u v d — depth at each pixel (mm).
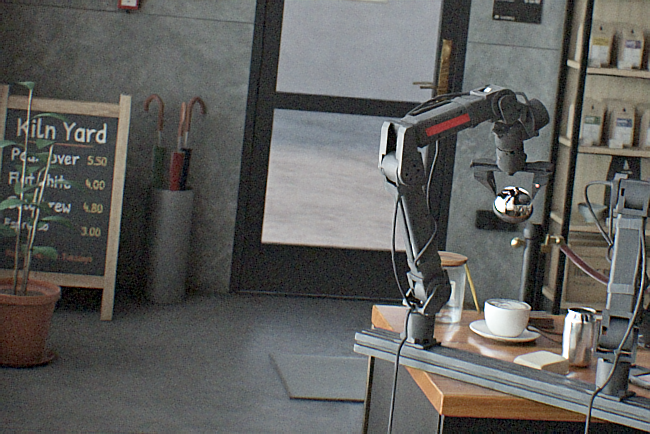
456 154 8264
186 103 7696
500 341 3818
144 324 7414
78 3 7857
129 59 7926
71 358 6793
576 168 8378
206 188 8056
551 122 8337
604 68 8012
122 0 7853
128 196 7991
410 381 3663
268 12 8036
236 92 8035
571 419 3414
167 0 7931
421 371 3535
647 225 8250
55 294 6641
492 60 8249
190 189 7920
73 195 7469
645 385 3552
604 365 3308
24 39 7828
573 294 8122
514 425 3422
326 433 6183
